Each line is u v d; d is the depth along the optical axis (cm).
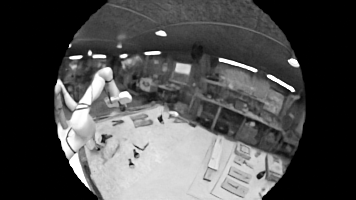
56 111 94.8
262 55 118.7
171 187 39.7
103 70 34.1
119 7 50.6
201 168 57.0
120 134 73.4
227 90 300.1
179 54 373.9
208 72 303.7
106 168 36.5
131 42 260.2
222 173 50.9
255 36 76.0
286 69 90.2
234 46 150.6
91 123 20.5
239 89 274.8
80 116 16.2
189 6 65.3
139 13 81.8
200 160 66.1
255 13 32.9
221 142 83.5
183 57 367.0
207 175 48.3
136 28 142.1
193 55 209.2
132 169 45.7
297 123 122.3
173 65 402.2
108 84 39.7
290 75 93.7
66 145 9.6
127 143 66.7
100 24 79.4
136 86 468.4
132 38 214.0
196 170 55.9
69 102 27.2
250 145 225.5
